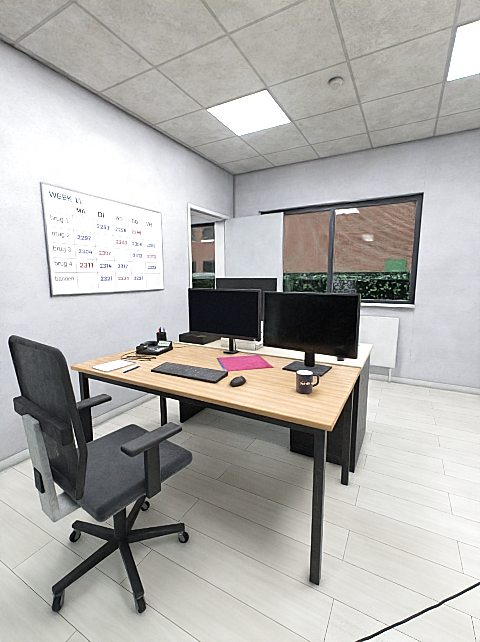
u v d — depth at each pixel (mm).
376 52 1997
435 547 1450
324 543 1474
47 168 2167
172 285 3404
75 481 1046
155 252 3123
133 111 2700
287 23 1766
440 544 1467
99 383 2662
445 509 1686
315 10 1680
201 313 2138
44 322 2220
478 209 3111
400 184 3412
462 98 2519
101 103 2498
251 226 4088
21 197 2036
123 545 1346
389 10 1682
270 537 1509
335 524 1587
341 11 1687
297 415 1206
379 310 3685
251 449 2277
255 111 2693
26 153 2044
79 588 1265
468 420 2721
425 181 3297
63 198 2266
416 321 3510
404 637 1090
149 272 3069
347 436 1836
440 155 3205
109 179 2612
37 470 1090
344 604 1200
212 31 1822
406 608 1185
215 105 2610
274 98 2510
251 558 1397
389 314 3637
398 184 3422
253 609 1183
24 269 2081
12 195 1989
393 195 3460
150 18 1728
